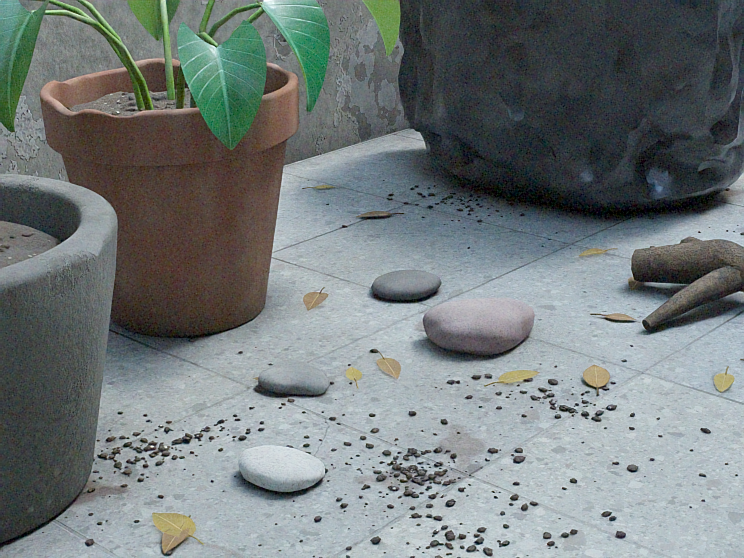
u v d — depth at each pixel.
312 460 0.820
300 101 1.491
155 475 0.833
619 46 1.216
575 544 0.747
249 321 1.067
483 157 1.330
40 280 0.698
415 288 1.095
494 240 1.238
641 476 0.817
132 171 0.965
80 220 0.786
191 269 1.008
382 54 1.575
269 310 1.088
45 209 0.839
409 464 0.839
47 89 1.015
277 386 0.932
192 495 0.809
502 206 1.335
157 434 0.885
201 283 1.016
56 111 0.970
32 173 1.250
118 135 0.946
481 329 0.979
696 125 1.250
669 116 1.241
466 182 1.392
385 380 0.956
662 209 1.314
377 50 1.567
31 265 0.701
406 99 1.434
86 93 1.082
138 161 0.951
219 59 0.858
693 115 1.242
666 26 1.194
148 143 0.945
